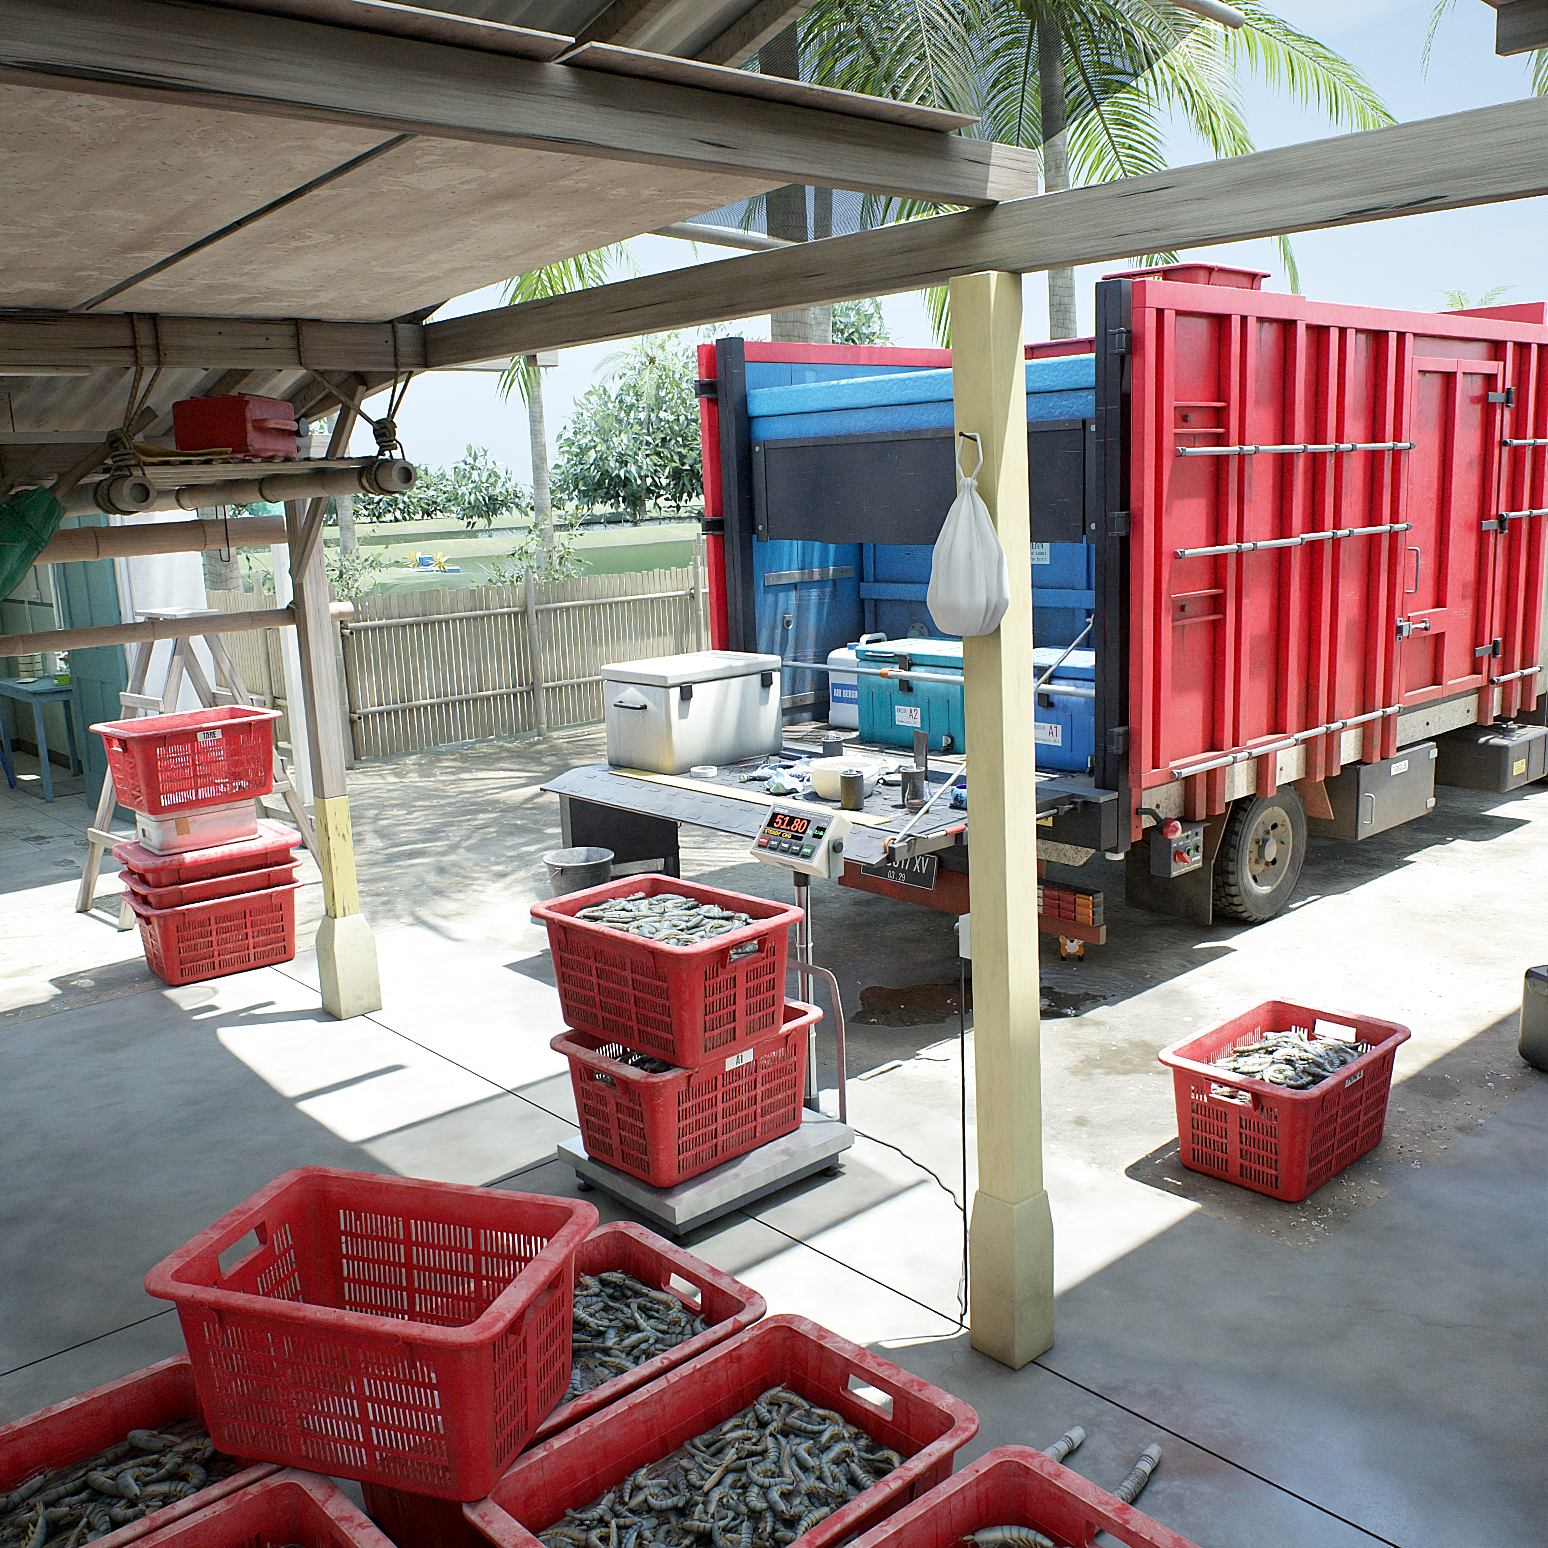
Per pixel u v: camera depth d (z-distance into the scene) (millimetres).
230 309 3645
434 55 1851
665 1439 2484
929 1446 2291
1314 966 5324
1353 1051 3888
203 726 5498
